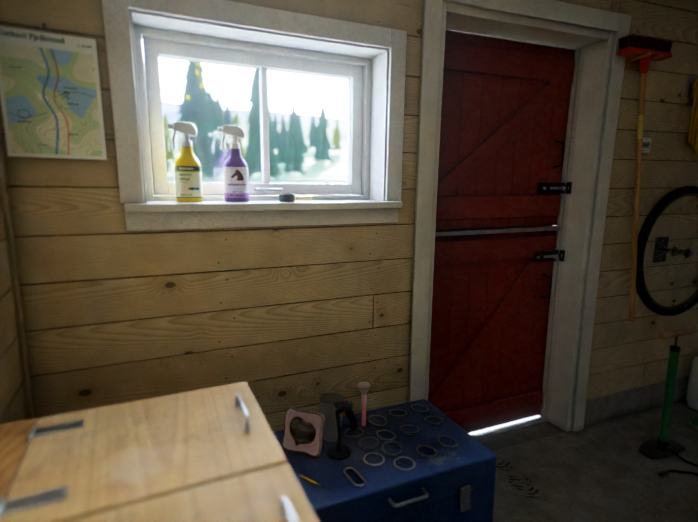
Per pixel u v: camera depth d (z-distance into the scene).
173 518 0.770
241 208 1.577
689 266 2.750
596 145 2.280
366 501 1.371
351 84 1.883
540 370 2.635
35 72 1.316
